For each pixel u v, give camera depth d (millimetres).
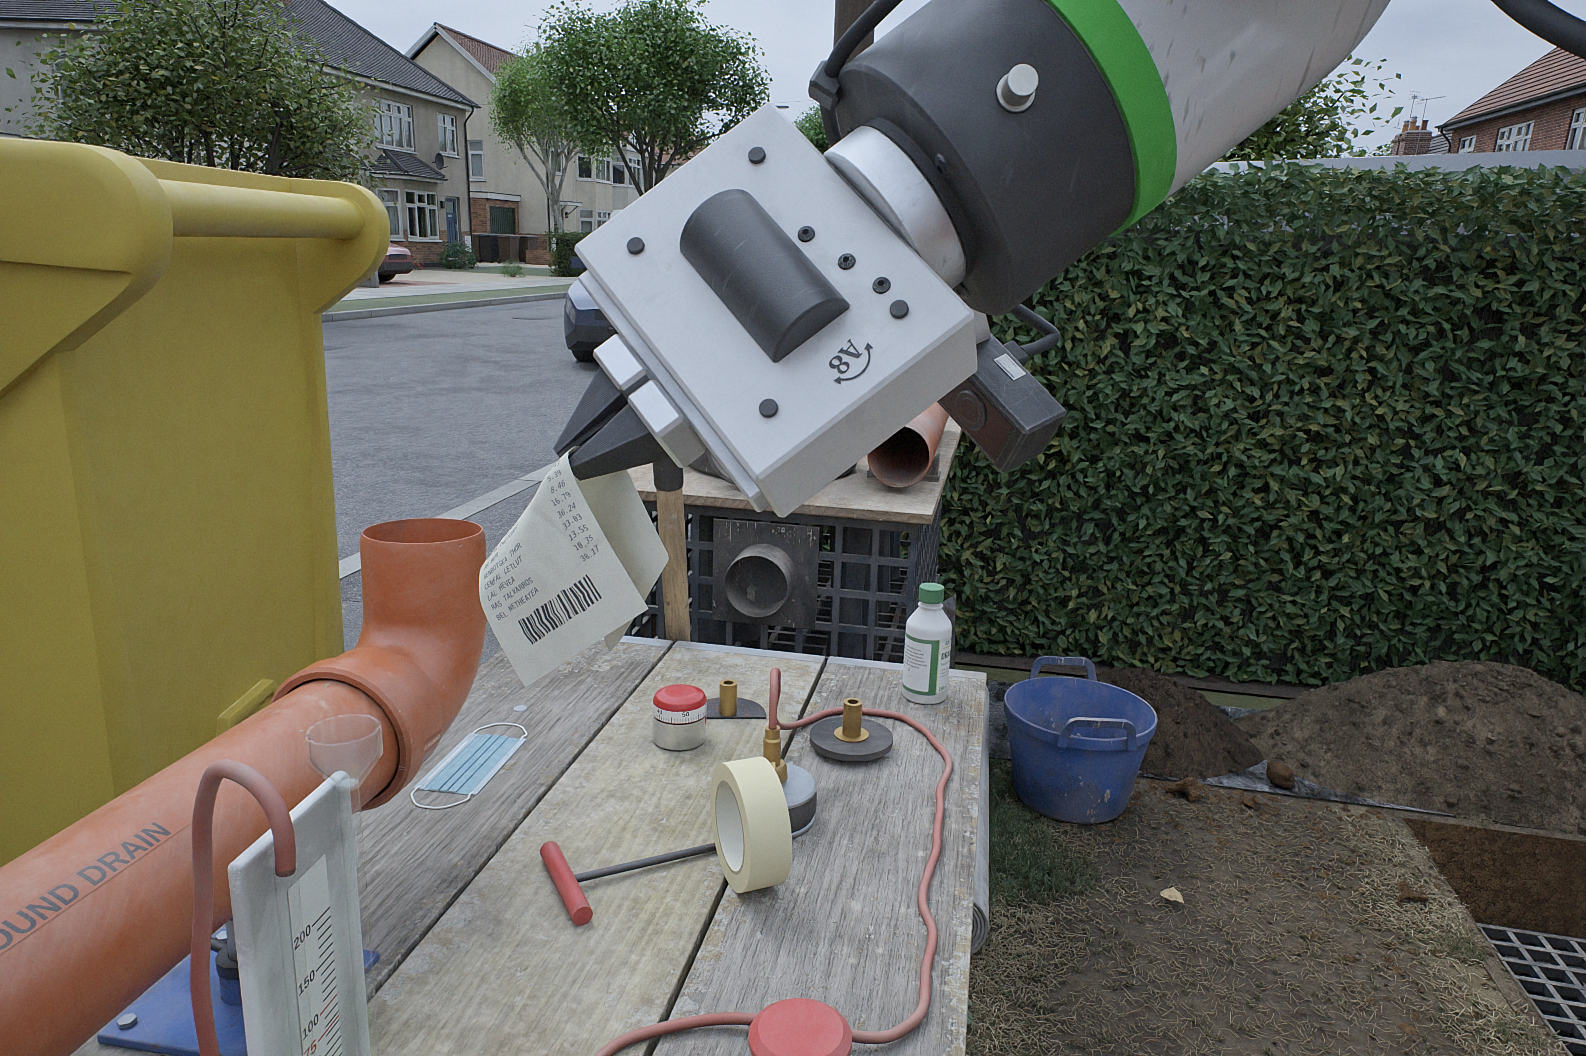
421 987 812
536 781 1117
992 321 3014
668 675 1398
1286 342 2759
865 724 1237
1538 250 2663
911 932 894
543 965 840
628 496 363
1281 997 1817
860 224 343
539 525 352
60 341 1243
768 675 1409
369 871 954
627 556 367
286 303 1888
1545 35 220
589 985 819
